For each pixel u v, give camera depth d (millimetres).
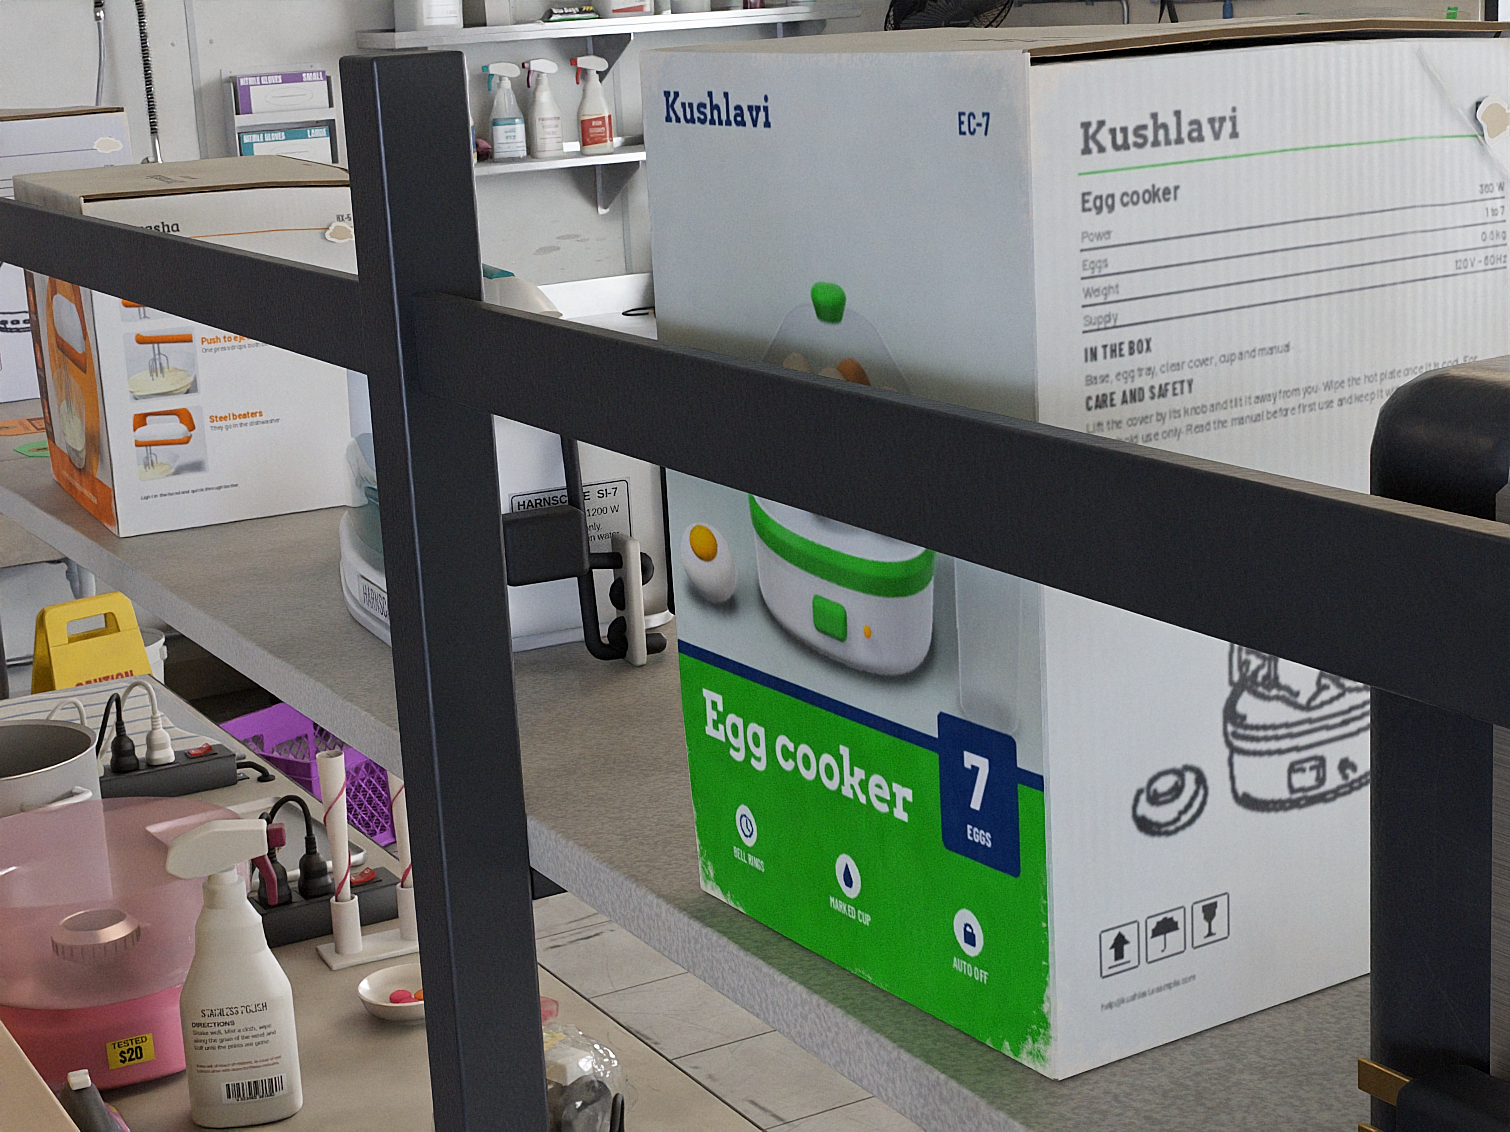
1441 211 618
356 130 760
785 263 635
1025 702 581
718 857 720
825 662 650
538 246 7081
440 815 793
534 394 690
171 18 6474
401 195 751
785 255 635
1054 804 582
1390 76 602
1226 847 613
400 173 750
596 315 7151
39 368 1399
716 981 705
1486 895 443
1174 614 456
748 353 657
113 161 1718
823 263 621
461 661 787
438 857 798
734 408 591
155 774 3043
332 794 2481
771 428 577
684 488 698
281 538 1239
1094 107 555
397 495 779
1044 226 553
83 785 2562
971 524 510
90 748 2571
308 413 1288
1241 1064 602
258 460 1281
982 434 501
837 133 607
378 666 996
